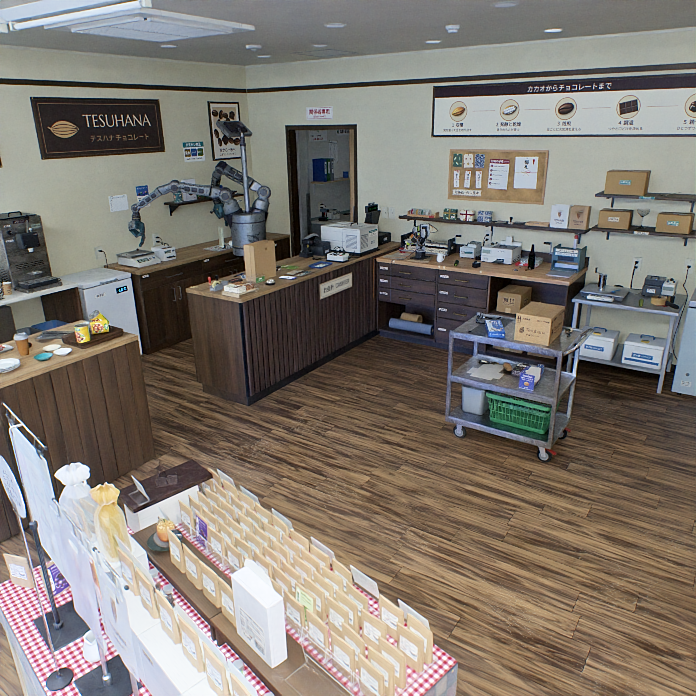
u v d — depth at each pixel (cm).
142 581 159.8
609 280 539.8
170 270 588.8
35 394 327.6
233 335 464.9
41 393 329.4
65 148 532.7
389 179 632.6
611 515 341.6
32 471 166.5
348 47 535.6
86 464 362.3
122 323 559.9
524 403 393.1
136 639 157.0
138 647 157.9
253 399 485.1
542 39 505.9
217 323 471.1
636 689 237.8
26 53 491.9
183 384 524.1
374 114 619.3
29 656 173.2
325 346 554.6
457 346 583.6
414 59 577.9
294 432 439.5
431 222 620.7
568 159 527.9
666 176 490.1
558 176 537.0
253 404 484.4
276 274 518.7
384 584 294.1
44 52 503.6
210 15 363.7
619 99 490.7
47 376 330.4
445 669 166.6
